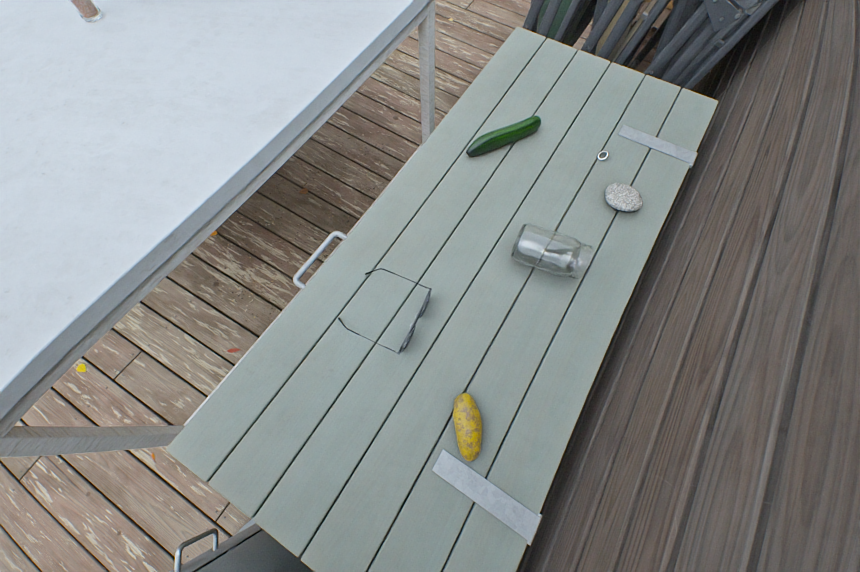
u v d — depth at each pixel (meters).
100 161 0.615
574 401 0.579
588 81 0.872
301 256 1.352
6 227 0.563
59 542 0.997
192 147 0.630
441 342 0.615
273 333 0.619
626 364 0.603
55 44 0.731
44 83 0.687
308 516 0.515
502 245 0.693
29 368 0.487
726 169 0.687
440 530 0.509
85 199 0.585
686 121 0.821
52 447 0.589
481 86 0.865
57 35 0.742
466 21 1.904
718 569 0.269
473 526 0.511
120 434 0.710
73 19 0.763
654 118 0.825
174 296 1.283
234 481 0.532
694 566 0.289
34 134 0.637
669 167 0.770
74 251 0.548
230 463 0.541
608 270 0.673
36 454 0.569
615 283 0.663
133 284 0.556
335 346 0.611
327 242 0.711
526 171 0.765
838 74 0.480
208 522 1.019
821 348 0.287
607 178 0.758
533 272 0.671
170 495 1.045
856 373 0.250
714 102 0.844
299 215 1.428
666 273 0.660
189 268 1.327
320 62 0.719
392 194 0.739
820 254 0.351
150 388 1.160
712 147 0.823
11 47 0.732
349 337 0.617
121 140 0.633
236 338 1.225
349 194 1.469
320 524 0.516
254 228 1.398
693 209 0.717
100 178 0.601
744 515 0.273
